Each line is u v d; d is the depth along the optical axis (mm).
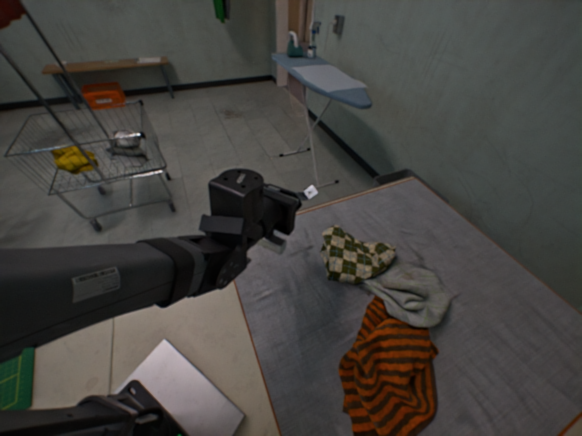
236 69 3575
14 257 124
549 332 491
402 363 394
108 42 2800
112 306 160
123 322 472
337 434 373
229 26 3160
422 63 1484
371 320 453
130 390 387
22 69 2676
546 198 1126
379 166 2137
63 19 2532
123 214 1831
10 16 1011
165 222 1794
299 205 485
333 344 459
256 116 3017
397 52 1622
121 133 1515
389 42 1657
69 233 1691
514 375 437
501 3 1066
